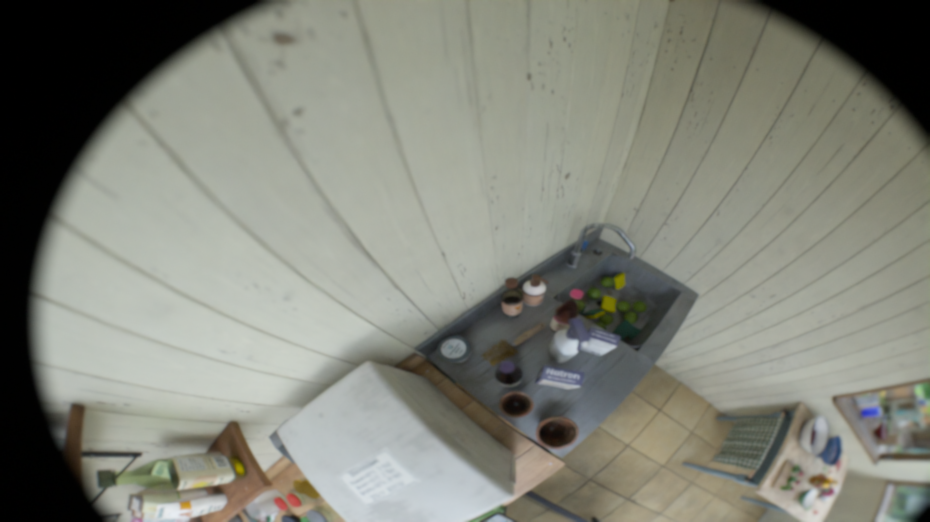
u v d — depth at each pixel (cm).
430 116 16.9
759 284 56.9
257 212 13.3
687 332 107.1
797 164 17.6
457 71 11.2
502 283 73.0
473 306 71.4
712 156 35.2
